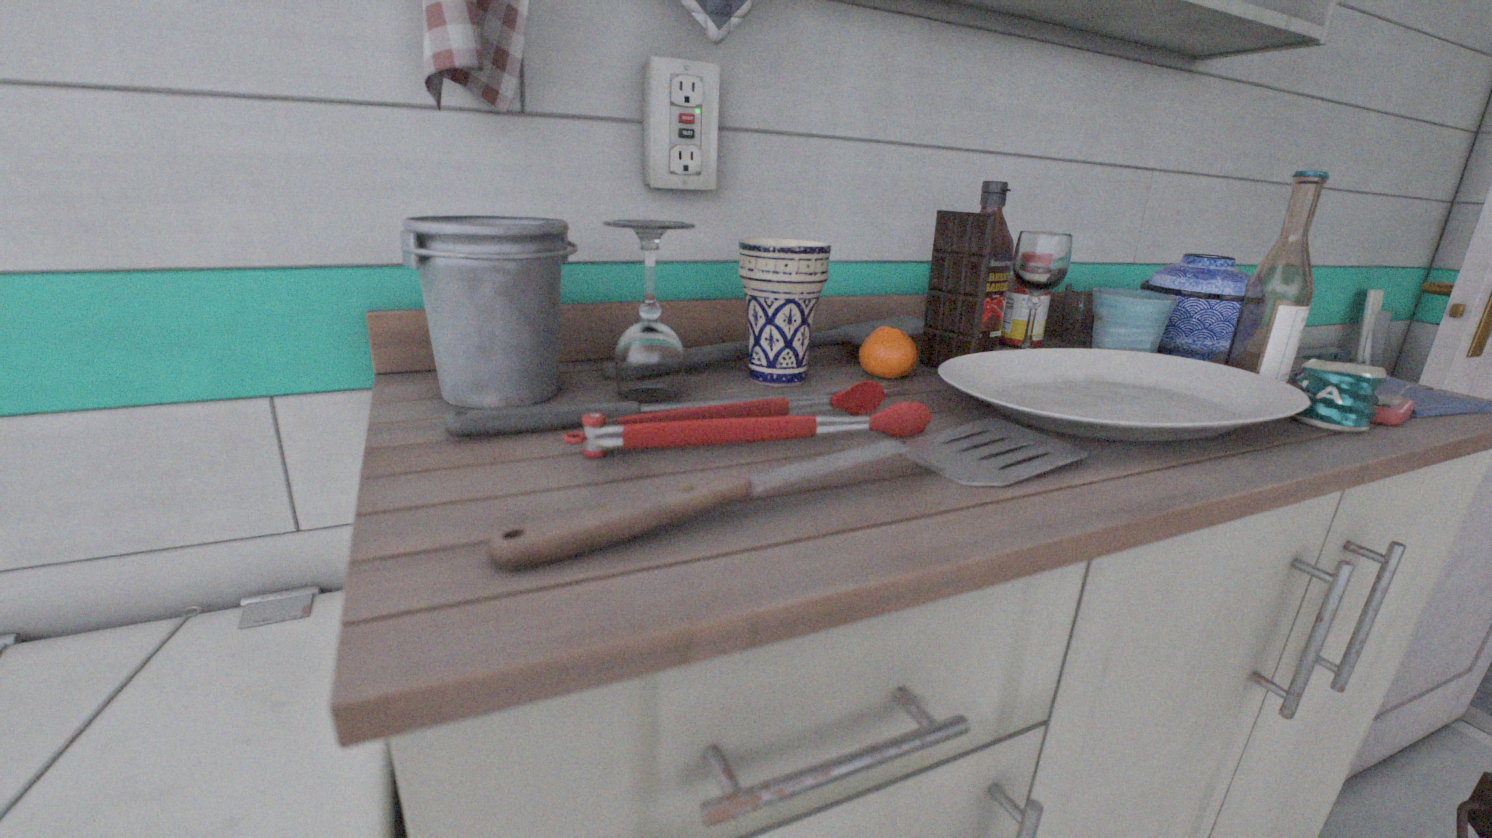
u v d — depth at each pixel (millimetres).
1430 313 1521
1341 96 1175
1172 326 861
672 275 775
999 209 820
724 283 804
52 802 455
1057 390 695
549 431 531
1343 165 1243
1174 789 679
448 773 316
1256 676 660
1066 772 567
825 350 841
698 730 373
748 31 720
